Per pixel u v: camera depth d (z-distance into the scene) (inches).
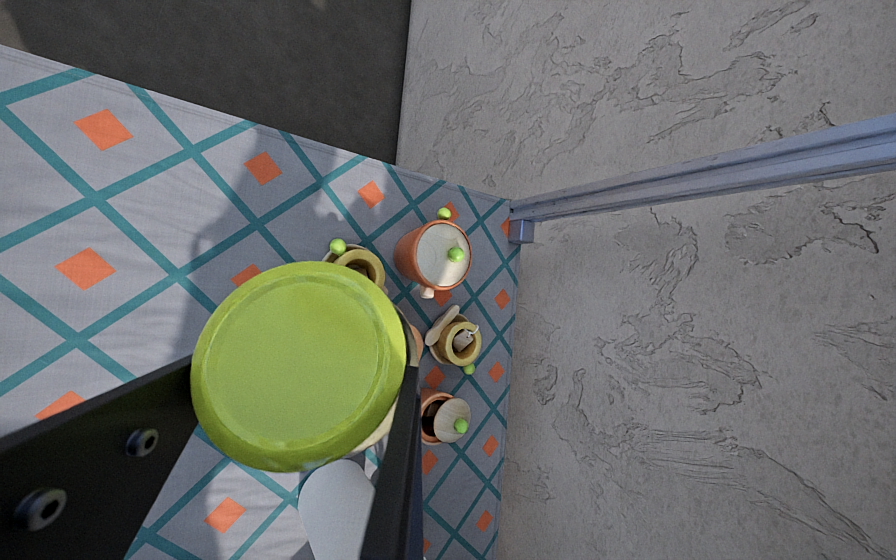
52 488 2.47
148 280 10.59
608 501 18.37
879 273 11.61
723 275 15.18
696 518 15.12
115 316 10.17
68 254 9.60
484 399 18.66
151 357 10.66
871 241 11.83
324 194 13.58
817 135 9.49
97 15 29.92
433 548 16.90
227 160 11.71
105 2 30.19
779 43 14.38
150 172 10.57
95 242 9.90
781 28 14.37
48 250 9.38
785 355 13.31
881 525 11.08
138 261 10.45
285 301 4.00
